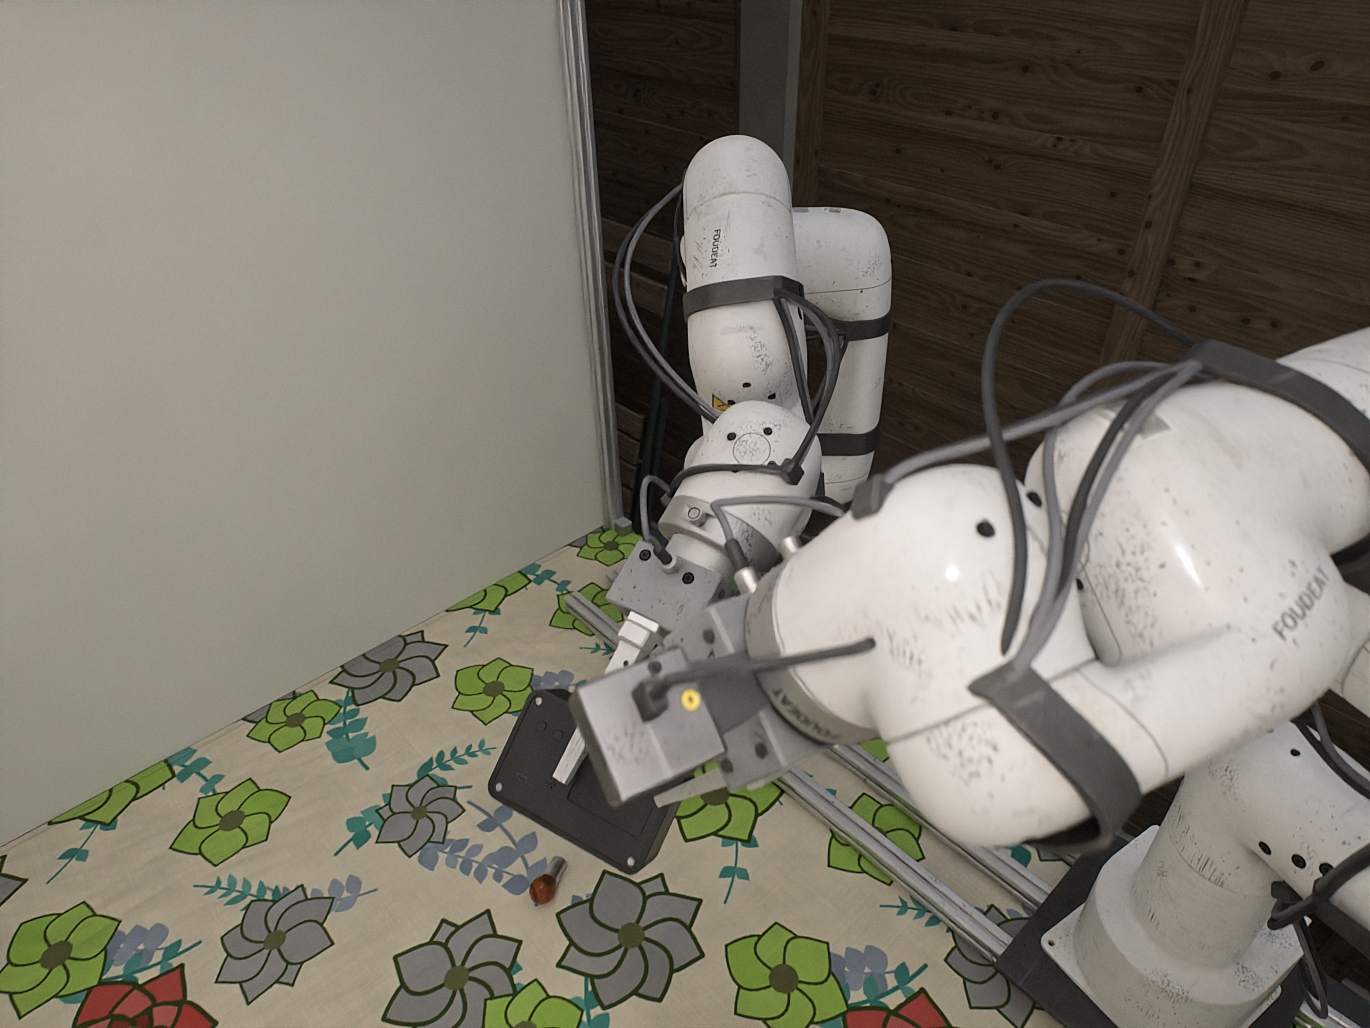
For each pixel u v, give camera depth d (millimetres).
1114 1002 660
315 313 818
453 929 763
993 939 728
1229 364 329
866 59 1282
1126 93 1050
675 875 800
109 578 795
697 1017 702
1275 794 517
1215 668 273
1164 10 988
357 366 870
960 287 1323
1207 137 1007
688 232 625
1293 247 992
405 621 1054
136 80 652
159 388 754
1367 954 474
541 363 1025
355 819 853
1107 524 307
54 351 690
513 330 978
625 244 611
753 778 358
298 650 968
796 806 857
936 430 1475
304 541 914
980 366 1357
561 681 992
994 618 265
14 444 699
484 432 1012
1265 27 928
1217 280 1060
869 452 792
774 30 1327
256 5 682
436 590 1066
